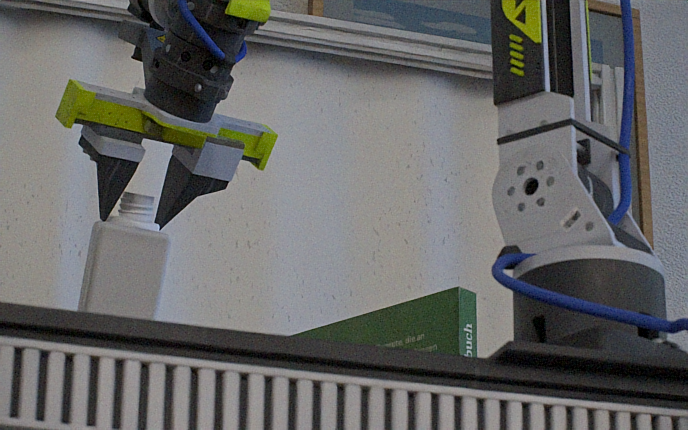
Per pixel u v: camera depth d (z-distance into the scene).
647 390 1.020
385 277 2.034
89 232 1.945
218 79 1.404
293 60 2.092
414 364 0.982
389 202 2.066
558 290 1.081
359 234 2.048
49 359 0.878
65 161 1.954
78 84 1.374
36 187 1.940
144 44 1.456
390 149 2.090
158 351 0.947
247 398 0.904
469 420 0.934
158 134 1.409
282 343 0.964
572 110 1.142
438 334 1.538
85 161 1.969
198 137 1.412
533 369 1.003
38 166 1.949
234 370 0.904
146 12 1.467
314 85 2.092
